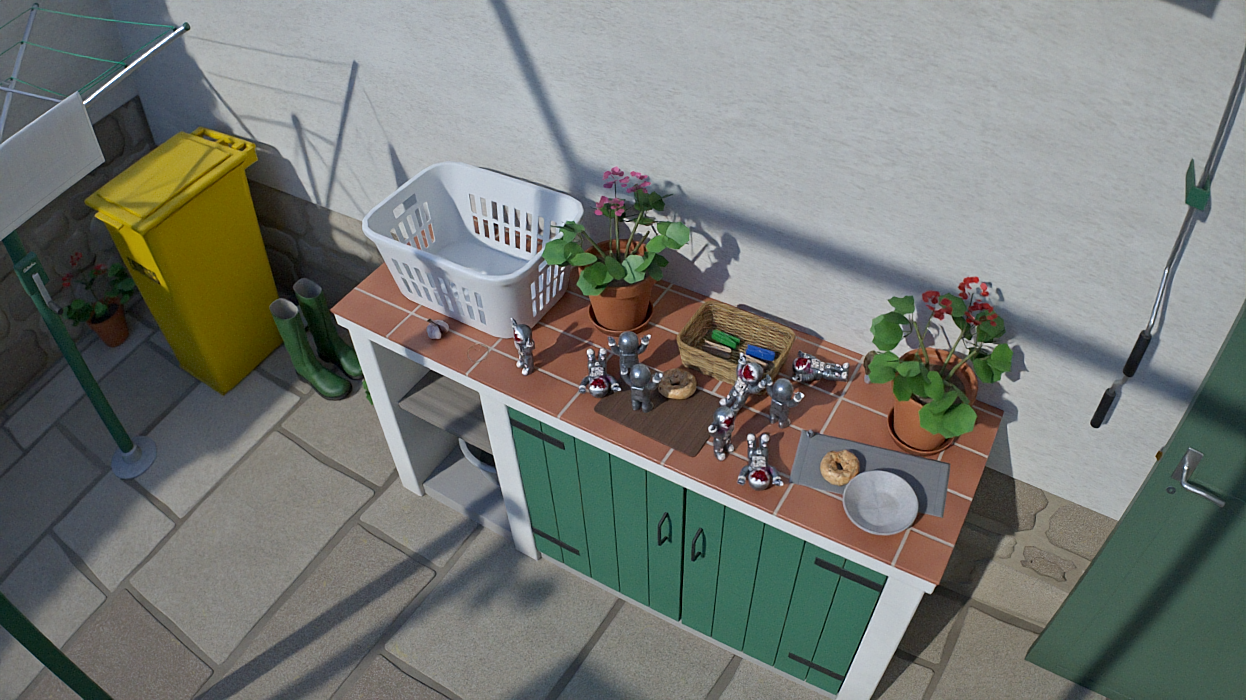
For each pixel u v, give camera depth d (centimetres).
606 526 235.8
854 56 167.3
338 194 299.4
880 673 211.9
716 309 221.4
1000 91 154.4
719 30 180.0
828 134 183.2
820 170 190.6
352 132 271.6
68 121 182.0
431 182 240.8
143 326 360.4
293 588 267.8
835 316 216.2
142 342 353.2
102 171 336.9
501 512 281.9
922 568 174.7
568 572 272.7
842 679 224.3
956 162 170.3
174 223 271.2
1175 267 154.8
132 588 264.7
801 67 175.7
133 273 298.9
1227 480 161.9
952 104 162.3
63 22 286.1
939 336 202.0
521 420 223.0
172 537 280.1
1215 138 124.9
